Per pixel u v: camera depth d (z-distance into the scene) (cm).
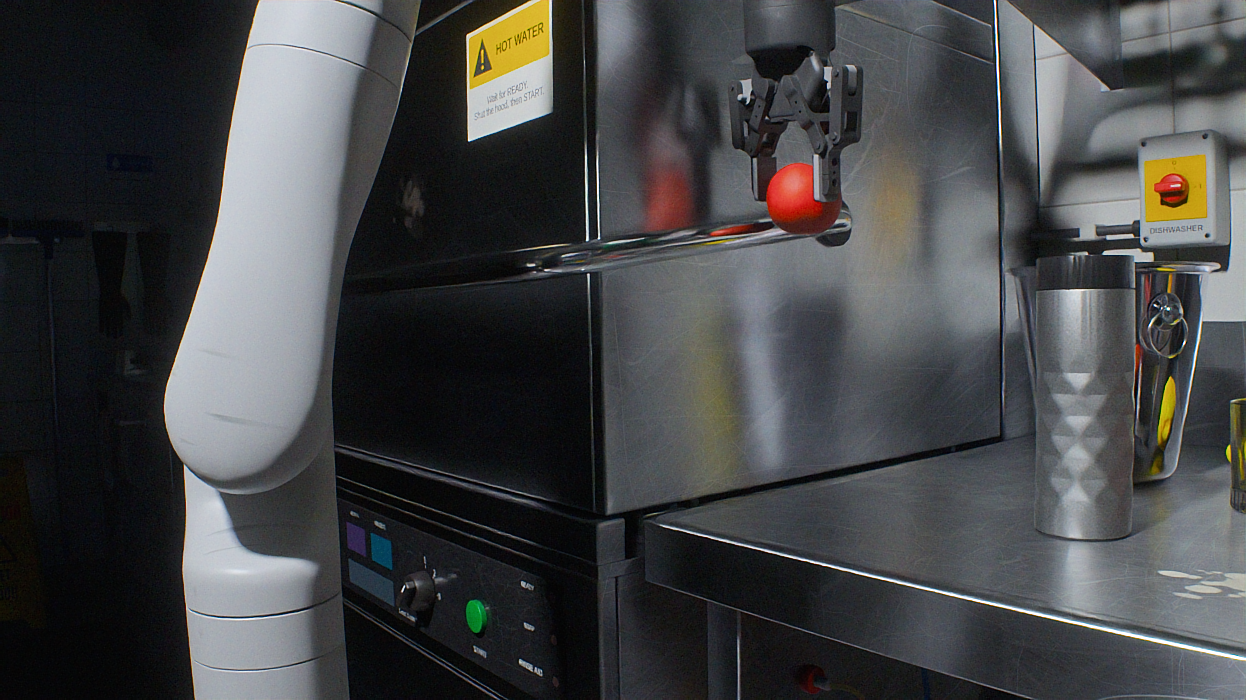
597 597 73.4
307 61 47.1
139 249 366.7
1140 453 79.4
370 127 49.8
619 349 74.2
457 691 94.9
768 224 79.1
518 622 82.9
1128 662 44.1
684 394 78.9
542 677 80.2
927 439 103.1
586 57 72.7
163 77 372.5
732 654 71.5
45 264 346.3
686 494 79.4
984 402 111.1
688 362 79.1
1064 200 116.5
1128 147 109.3
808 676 88.6
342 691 52.9
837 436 92.5
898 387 99.1
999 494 79.6
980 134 109.2
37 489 346.4
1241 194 99.1
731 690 71.8
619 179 73.7
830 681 88.2
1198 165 97.3
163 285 373.6
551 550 78.4
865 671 96.5
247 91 47.9
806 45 69.8
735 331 82.7
